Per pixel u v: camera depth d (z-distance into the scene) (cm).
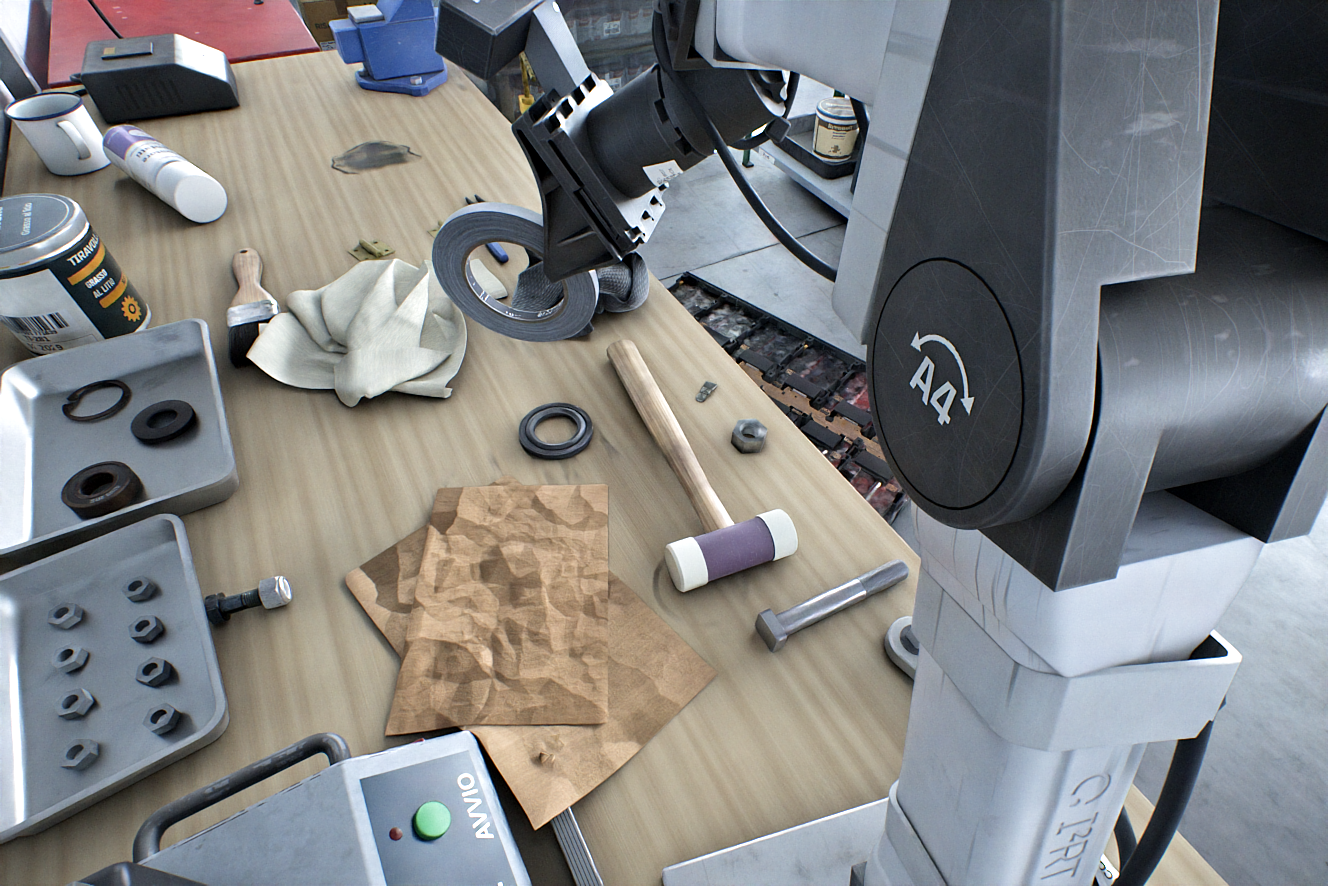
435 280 78.1
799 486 60.6
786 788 43.8
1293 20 12.1
